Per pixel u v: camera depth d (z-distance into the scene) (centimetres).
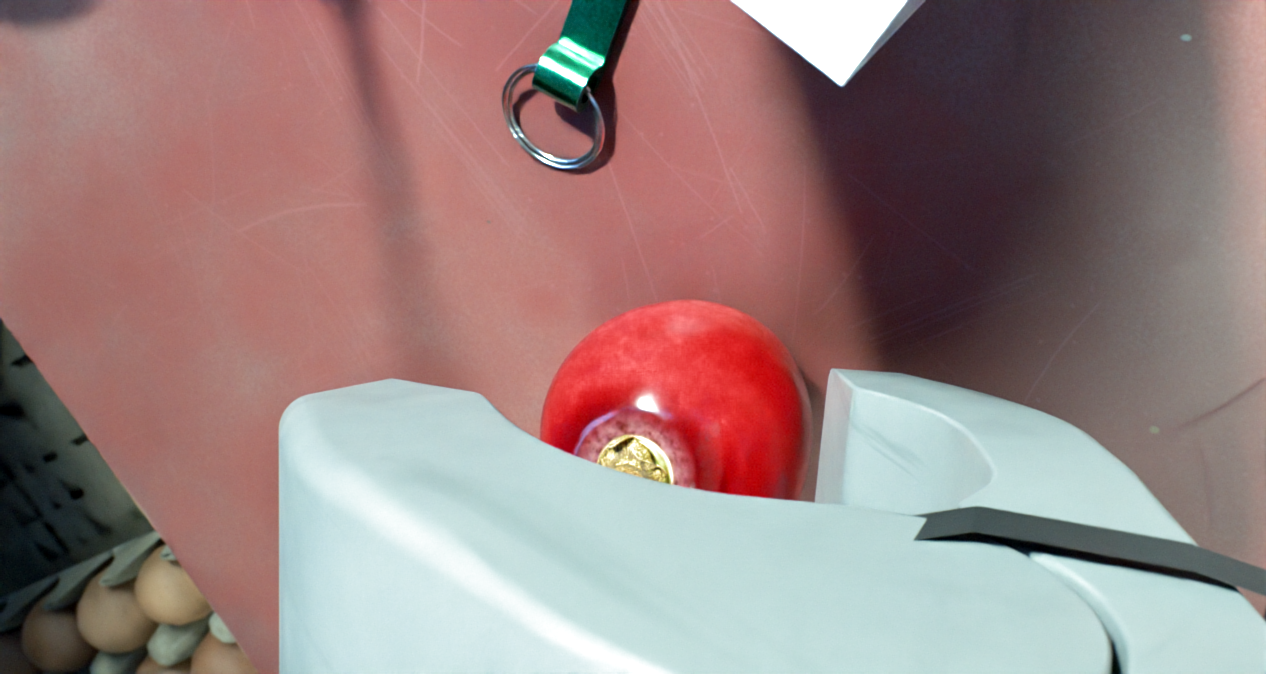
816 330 29.5
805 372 30.0
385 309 33.8
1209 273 25.9
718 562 13.4
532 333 32.4
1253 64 24.1
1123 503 15.4
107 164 35.2
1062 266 26.9
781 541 13.9
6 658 76.1
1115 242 26.3
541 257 31.4
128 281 36.7
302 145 32.6
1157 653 12.3
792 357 28.1
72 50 34.1
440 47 30.1
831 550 13.8
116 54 33.6
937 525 14.4
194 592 68.8
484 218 31.5
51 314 38.3
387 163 31.9
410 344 33.9
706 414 25.3
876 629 12.4
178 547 40.4
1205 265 25.8
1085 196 26.1
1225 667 12.2
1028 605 13.0
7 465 77.9
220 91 32.9
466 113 30.5
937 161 26.9
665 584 12.9
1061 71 25.3
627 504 14.5
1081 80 25.3
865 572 13.4
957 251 27.5
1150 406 27.4
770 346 27.0
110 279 36.9
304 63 31.6
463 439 16.2
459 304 32.8
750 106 27.9
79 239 36.7
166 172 34.6
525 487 14.7
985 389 28.6
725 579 13.0
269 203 33.7
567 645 12.0
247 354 36.2
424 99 30.8
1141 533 14.7
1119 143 25.5
